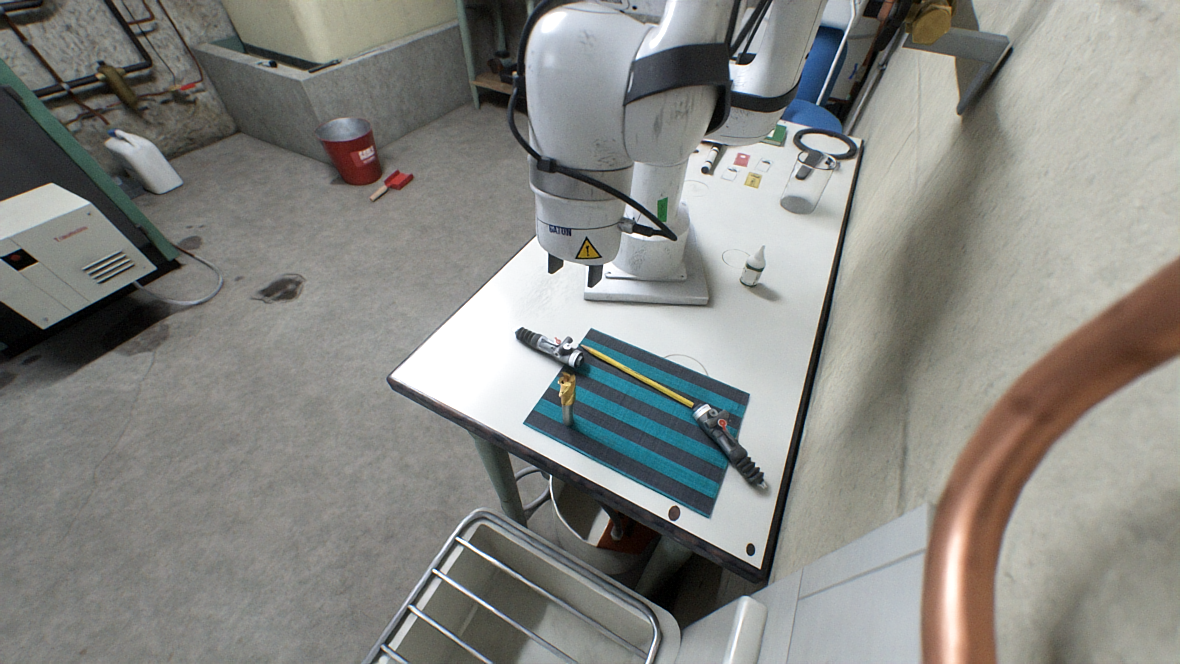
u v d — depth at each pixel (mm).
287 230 1989
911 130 630
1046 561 150
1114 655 119
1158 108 187
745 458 466
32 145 1293
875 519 271
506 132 2724
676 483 463
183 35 2198
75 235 1281
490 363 559
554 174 283
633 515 454
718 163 934
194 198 2122
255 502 1197
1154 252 159
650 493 457
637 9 276
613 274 650
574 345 585
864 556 246
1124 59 223
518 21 2838
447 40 2650
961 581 116
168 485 1217
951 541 123
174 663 965
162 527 1146
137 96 2118
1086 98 241
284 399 1412
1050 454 166
